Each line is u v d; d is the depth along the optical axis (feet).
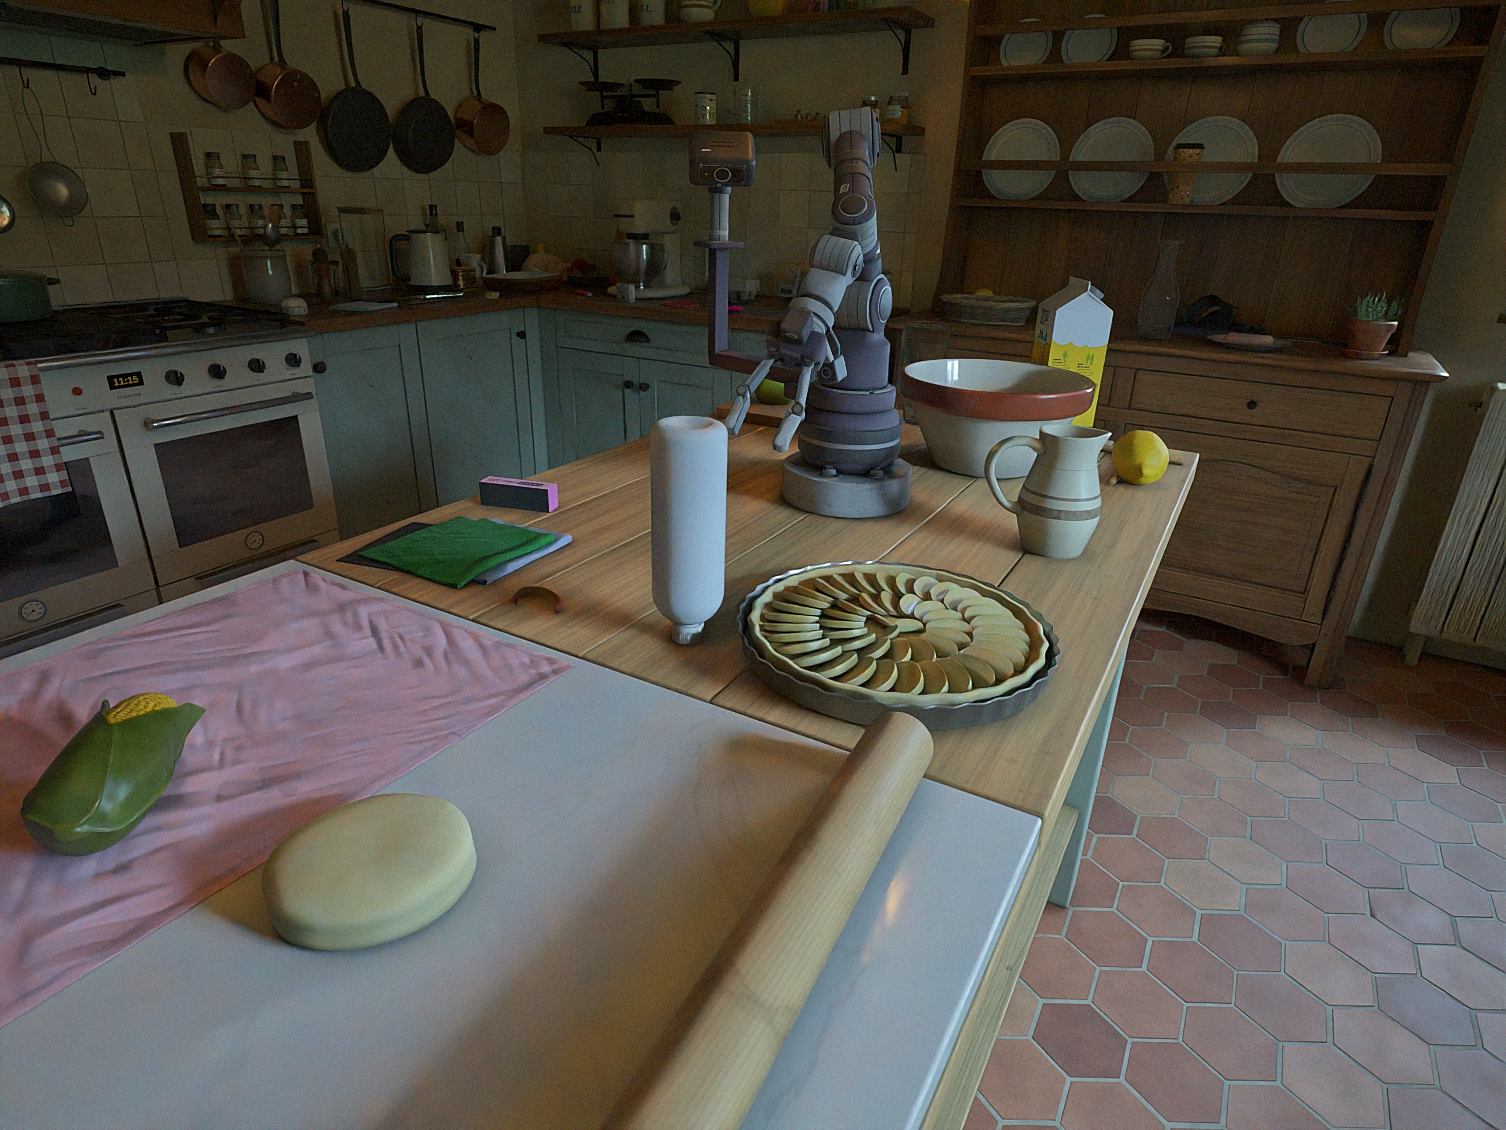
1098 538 3.477
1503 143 7.509
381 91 10.627
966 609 2.654
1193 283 8.956
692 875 1.701
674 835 1.806
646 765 2.023
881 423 3.560
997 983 4.132
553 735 2.124
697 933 1.568
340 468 9.125
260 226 9.542
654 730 2.155
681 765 2.027
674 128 10.515
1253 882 5.883
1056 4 8.765
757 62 10.543
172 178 8.850
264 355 8.015
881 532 3.474
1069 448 3.106
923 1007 1.438
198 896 1.614
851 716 2.190
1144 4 8.405
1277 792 6.806
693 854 1.755
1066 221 9.360
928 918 1.616
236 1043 1.344
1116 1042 4.733
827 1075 1.322
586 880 1.681
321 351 8.655
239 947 1.513
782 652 2.393
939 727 2.174
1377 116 7.819
